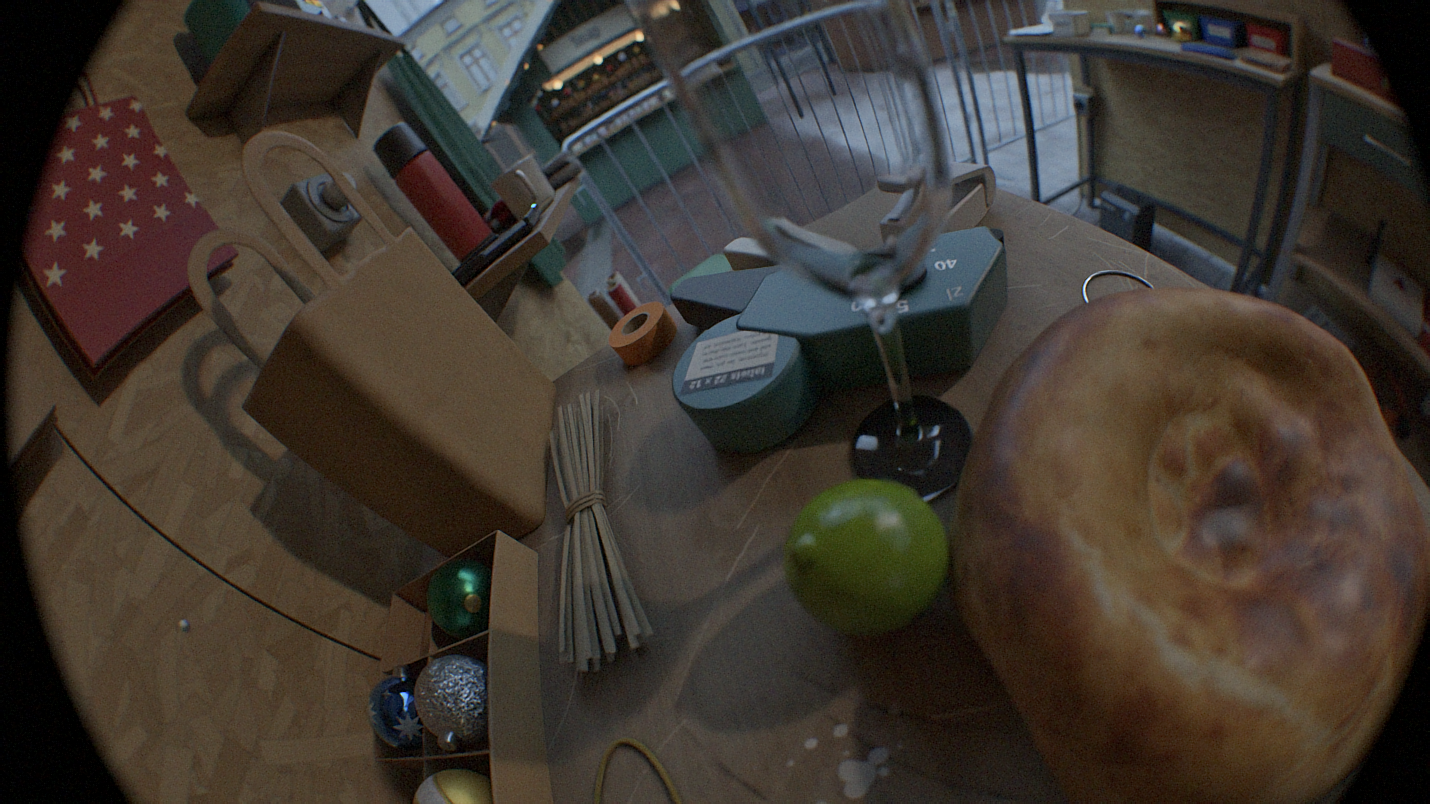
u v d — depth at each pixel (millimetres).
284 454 213
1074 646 67
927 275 187
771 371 195
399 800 125
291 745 104
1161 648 53
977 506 114
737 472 217
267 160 240
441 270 272
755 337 218
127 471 71
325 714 141
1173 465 95
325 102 346
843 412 211
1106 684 56
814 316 205
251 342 154
